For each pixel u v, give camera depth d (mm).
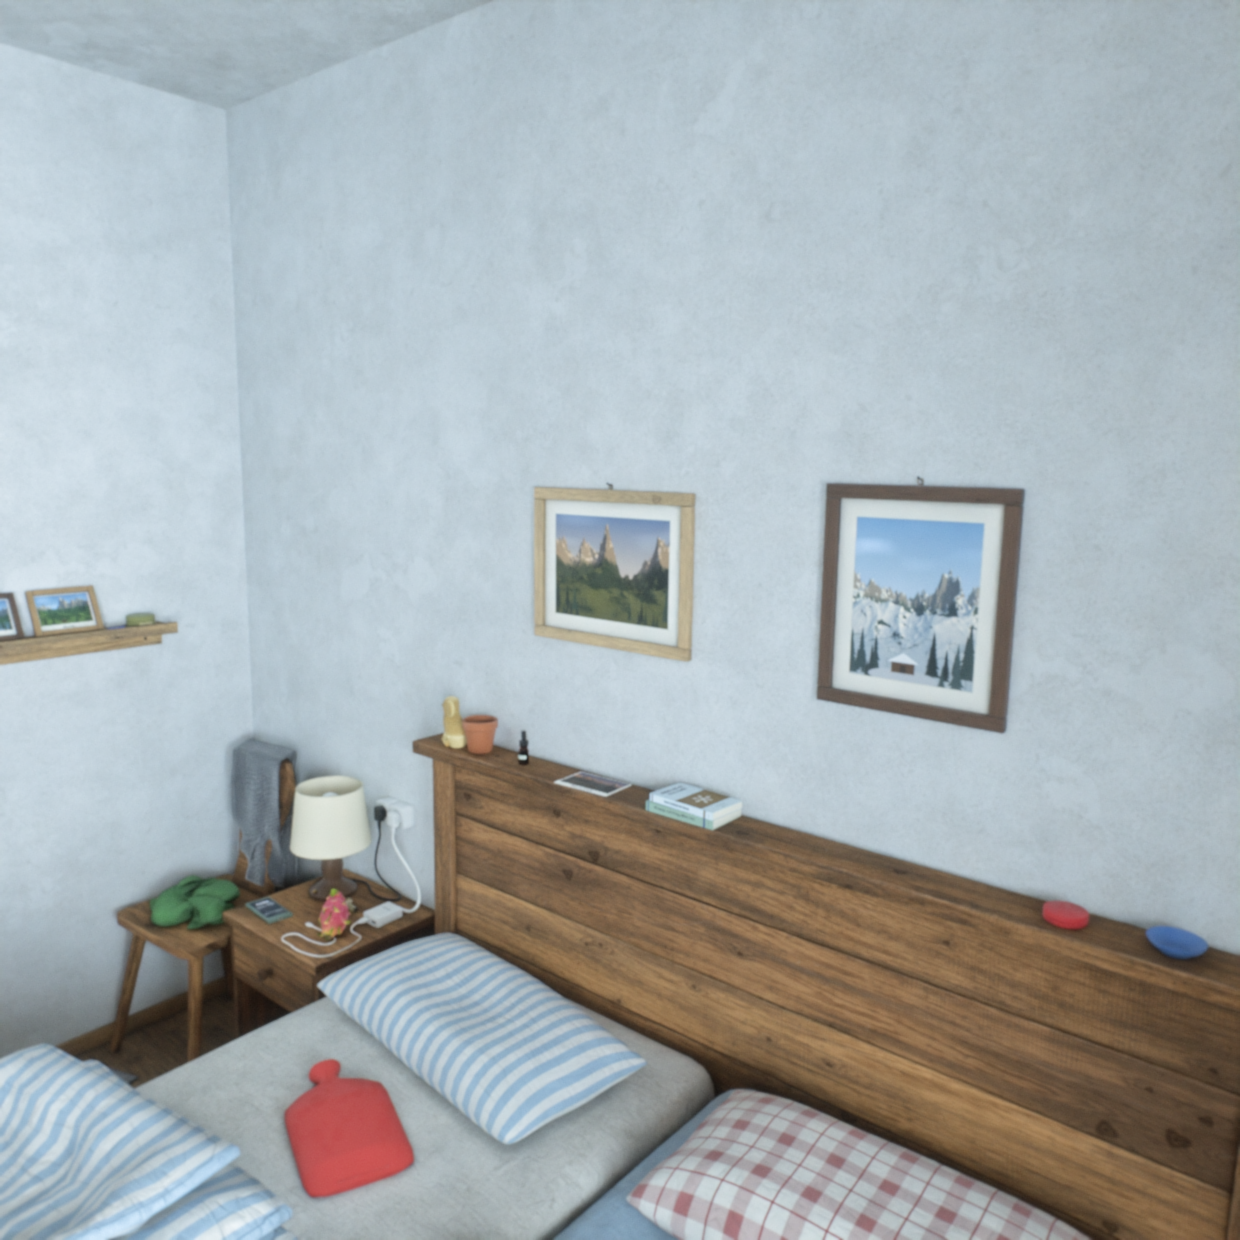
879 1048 1857
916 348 1730
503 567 2463
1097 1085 1605
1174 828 1553
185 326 3004
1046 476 1616
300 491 2996
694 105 1962
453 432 2526
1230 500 1455
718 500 2031
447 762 2475
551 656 2391
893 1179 1559
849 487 1819
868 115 1739
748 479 1980
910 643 1791
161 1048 3031
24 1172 1456
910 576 1776
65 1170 1450
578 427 2253
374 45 2533
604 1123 1889
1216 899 1526
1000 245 1621
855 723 1888
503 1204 1681
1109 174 1508
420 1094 1966
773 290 1896
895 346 1754
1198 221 1441
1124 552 1554
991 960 1696
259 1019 2821
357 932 2619
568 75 2157
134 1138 1432
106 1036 3052
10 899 2804
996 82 1597
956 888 1715
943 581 1738
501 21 2264
